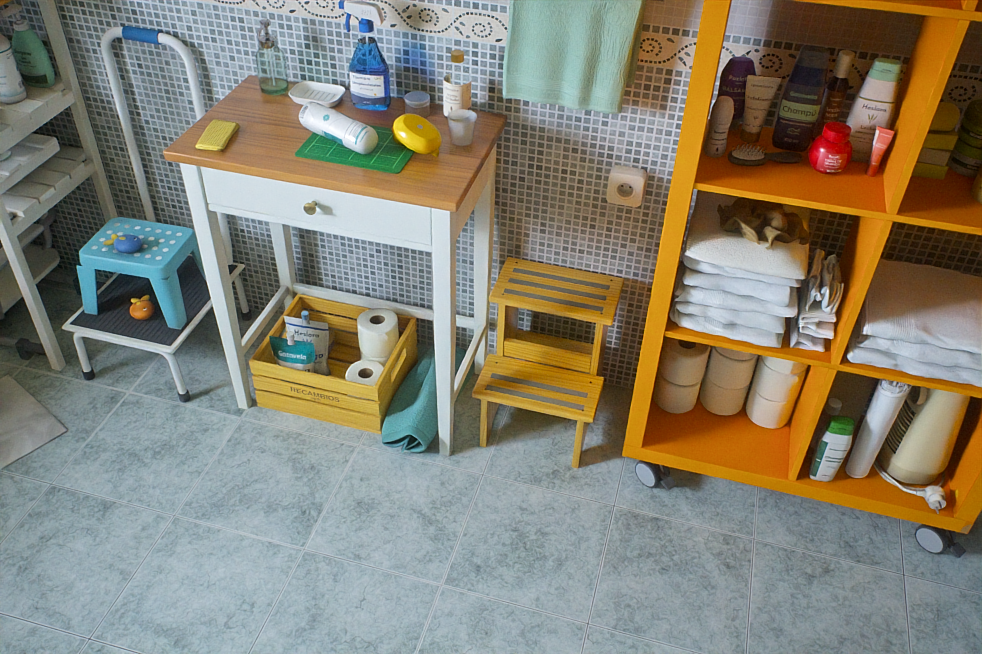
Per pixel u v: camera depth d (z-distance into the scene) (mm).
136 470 2305
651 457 2212
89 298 2421
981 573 2131
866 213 1665
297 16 2127
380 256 2520
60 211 2761
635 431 2173
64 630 1966
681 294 1912
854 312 1804
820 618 2029
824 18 1809
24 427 2402
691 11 1871
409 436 2328
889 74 1678
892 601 2067
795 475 2124
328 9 2094
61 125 2543
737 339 1931
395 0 2034
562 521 2213
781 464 2174
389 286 2582
